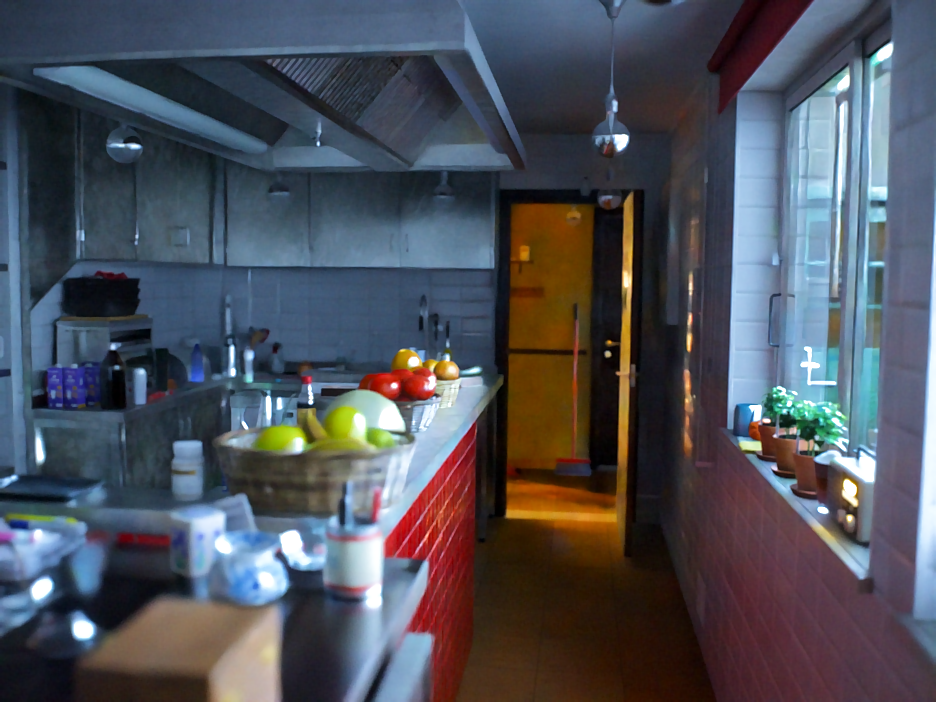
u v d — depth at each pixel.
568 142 5.699
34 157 4.120
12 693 0.945
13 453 4.167
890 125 1.564
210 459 5.201
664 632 3.987
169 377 5.426
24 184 4.137
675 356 5.108
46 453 4.239
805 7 2.048
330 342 5.999
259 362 6.049
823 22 2.301
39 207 4.135
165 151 4.946
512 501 6.362
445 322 5.888
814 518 2.018
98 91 2.533
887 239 1.575
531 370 7.444
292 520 1.467
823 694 1.906
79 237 4.131
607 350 7.507
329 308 5.983
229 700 0.775
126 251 4.546
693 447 4.221
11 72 2.191
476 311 5.856
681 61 3.776
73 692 0.952
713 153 3.750
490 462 5.616
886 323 1.579
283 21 1.950
